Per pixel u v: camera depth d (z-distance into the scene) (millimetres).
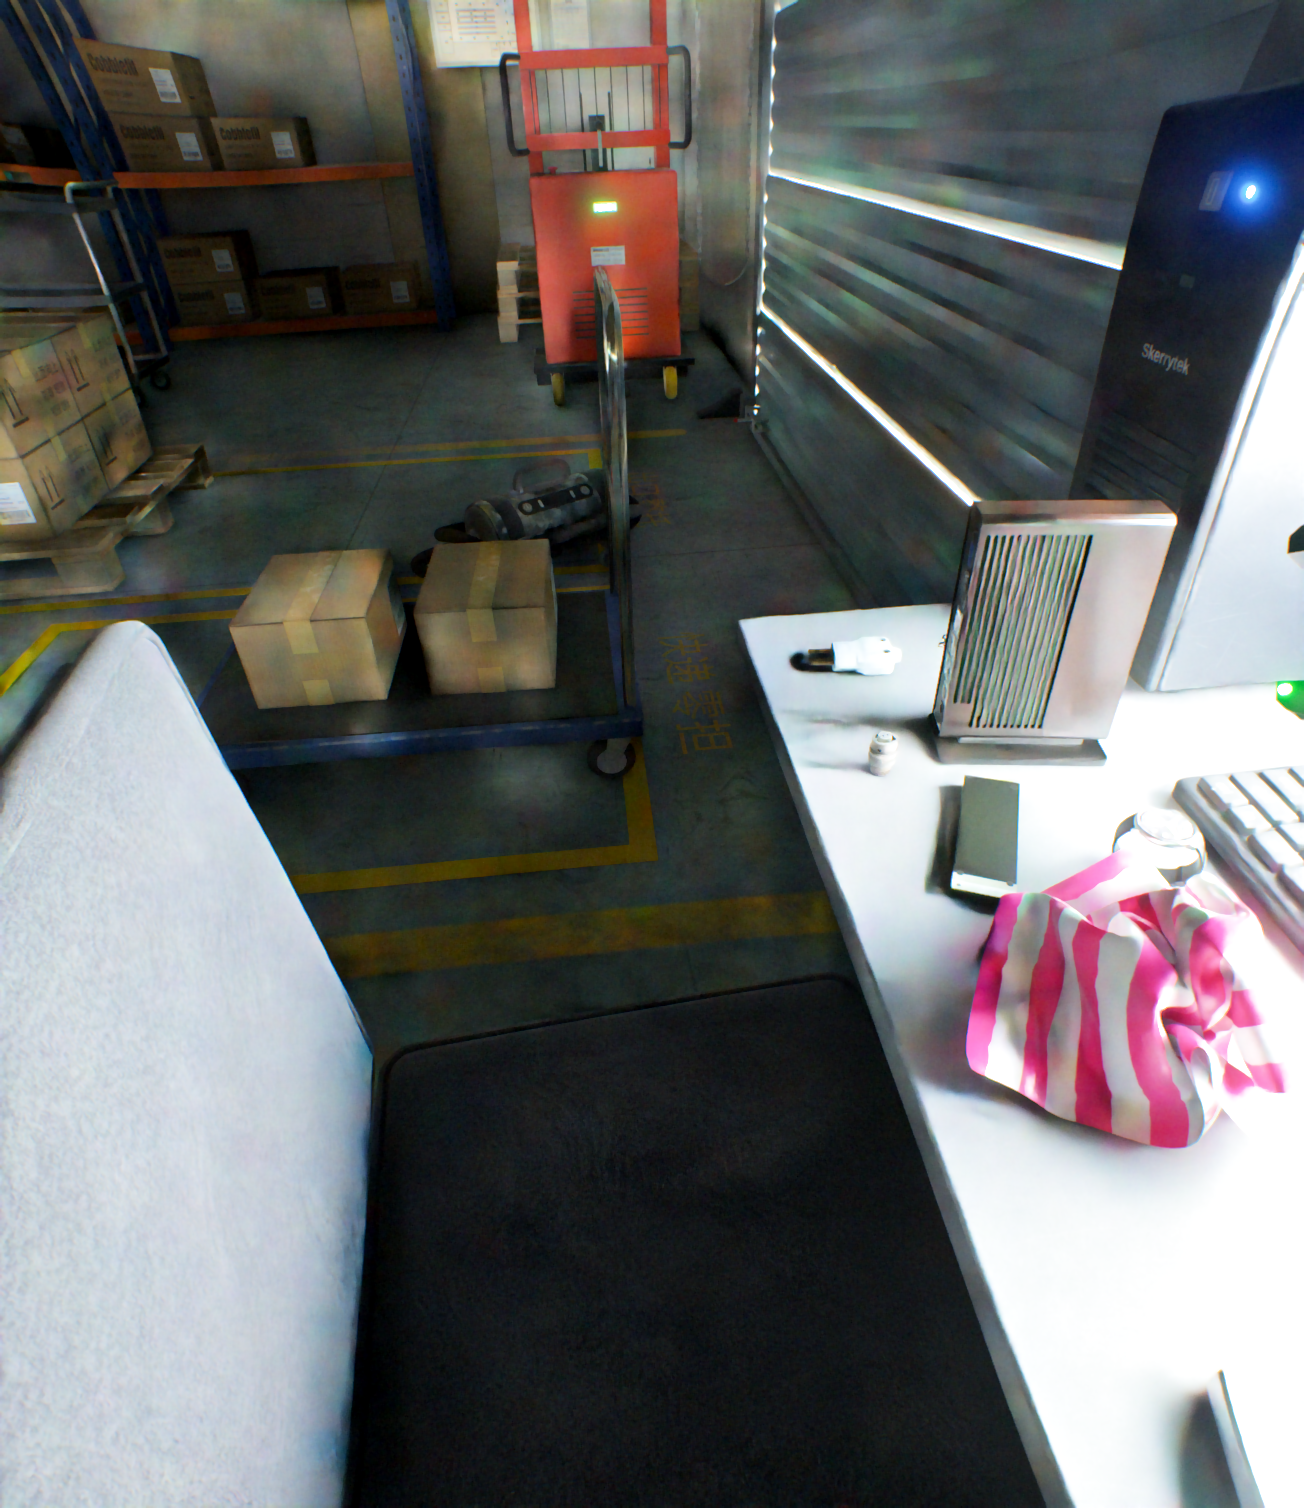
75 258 5799
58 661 2325
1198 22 1091
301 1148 526
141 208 5423
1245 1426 297
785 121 2943
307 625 1676
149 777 441
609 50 3525
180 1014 433
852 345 2402
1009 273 1511
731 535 2852
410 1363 570
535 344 5299
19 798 361
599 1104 709
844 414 2488
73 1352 306
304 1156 527
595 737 1723
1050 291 1388
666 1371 566
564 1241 629
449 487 3312
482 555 1890
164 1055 405
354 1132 630
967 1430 533
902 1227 626
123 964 387
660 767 1852
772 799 1753
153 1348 346
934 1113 403
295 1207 501
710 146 4766
